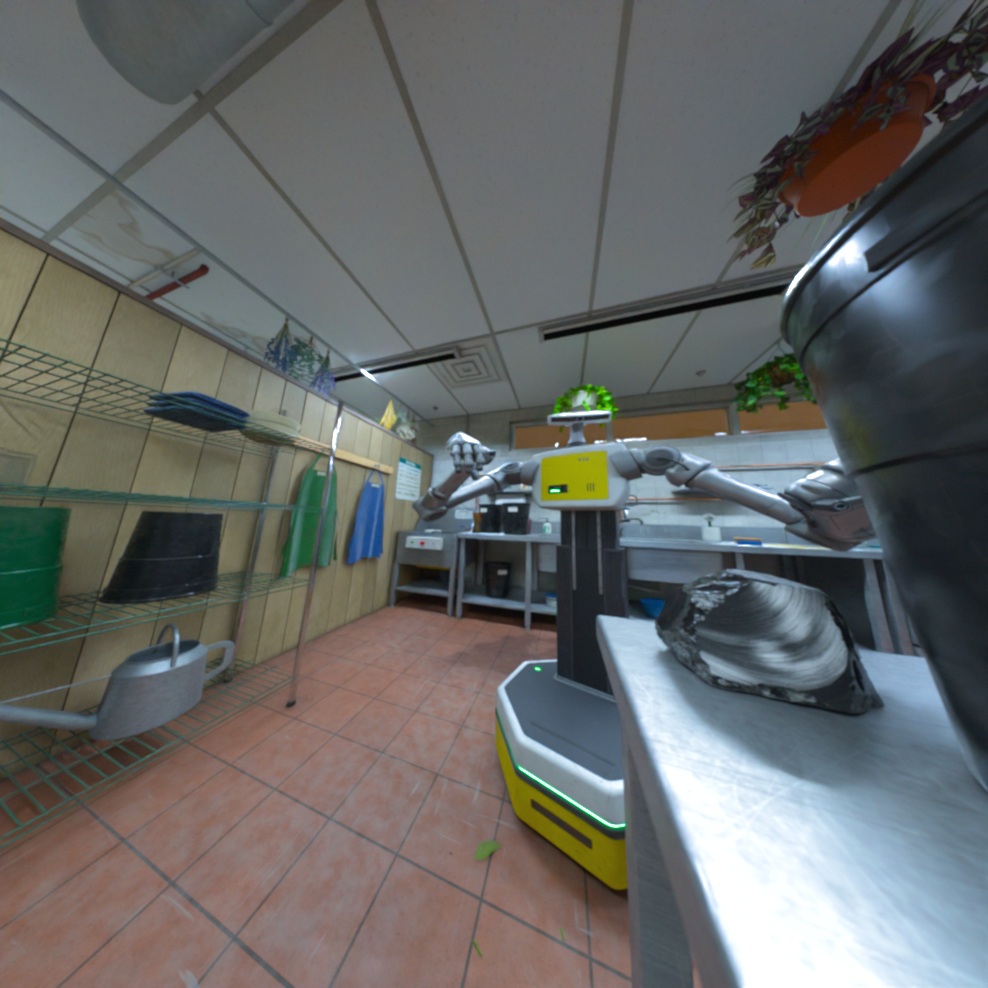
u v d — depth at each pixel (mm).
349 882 532
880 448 127
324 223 1126
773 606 181
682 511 2176
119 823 620
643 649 236
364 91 776
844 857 88
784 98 766
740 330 1653
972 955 68
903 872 85
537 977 427
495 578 2121
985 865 87
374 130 853
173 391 1032
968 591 104
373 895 514
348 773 760
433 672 1284
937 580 114
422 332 1756
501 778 759
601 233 1130
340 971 427
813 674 165
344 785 725
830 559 1652
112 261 1326
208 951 442
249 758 797
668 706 161
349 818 645
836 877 83
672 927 218
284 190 1017
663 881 225
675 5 635
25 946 442
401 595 2470
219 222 1135
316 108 811
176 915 481
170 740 852
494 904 507
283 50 711
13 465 731
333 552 1686
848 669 160
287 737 878
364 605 2011
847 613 1555
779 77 731
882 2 624
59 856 558
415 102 794
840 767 123
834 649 165
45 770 741
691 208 1034
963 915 76
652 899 225
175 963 429
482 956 446
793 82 738
